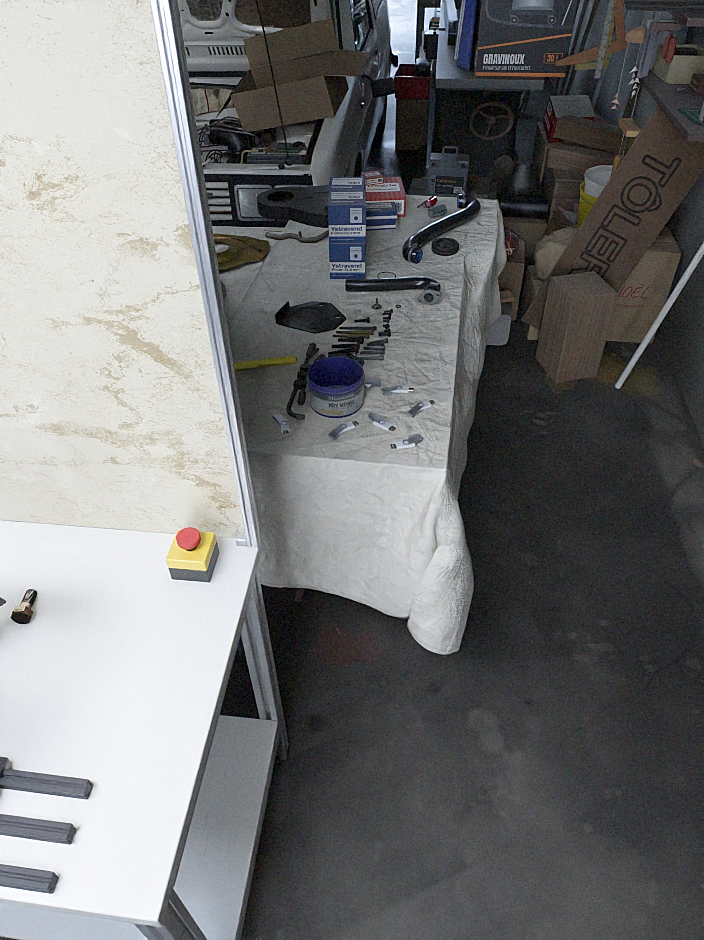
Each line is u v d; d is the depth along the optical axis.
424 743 1.772
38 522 1.266
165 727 0.968
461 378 1.822
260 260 2.112
